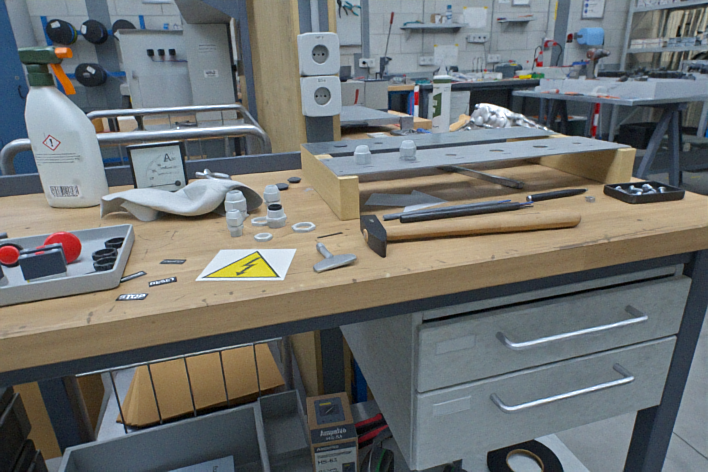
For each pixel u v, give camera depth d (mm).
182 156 860
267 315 487
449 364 622
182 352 523
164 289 496
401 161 751
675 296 704
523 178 895
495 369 650
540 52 5225
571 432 1452
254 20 1674
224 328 478
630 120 6183
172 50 2168
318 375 1290
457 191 823
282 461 1103
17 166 3928
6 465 952
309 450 1115
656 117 6287
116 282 499
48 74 749
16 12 3727
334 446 978
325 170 753
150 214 719
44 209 804
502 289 623
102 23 4180
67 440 1051
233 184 707
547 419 718
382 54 4976
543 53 5500
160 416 1238
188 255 584
